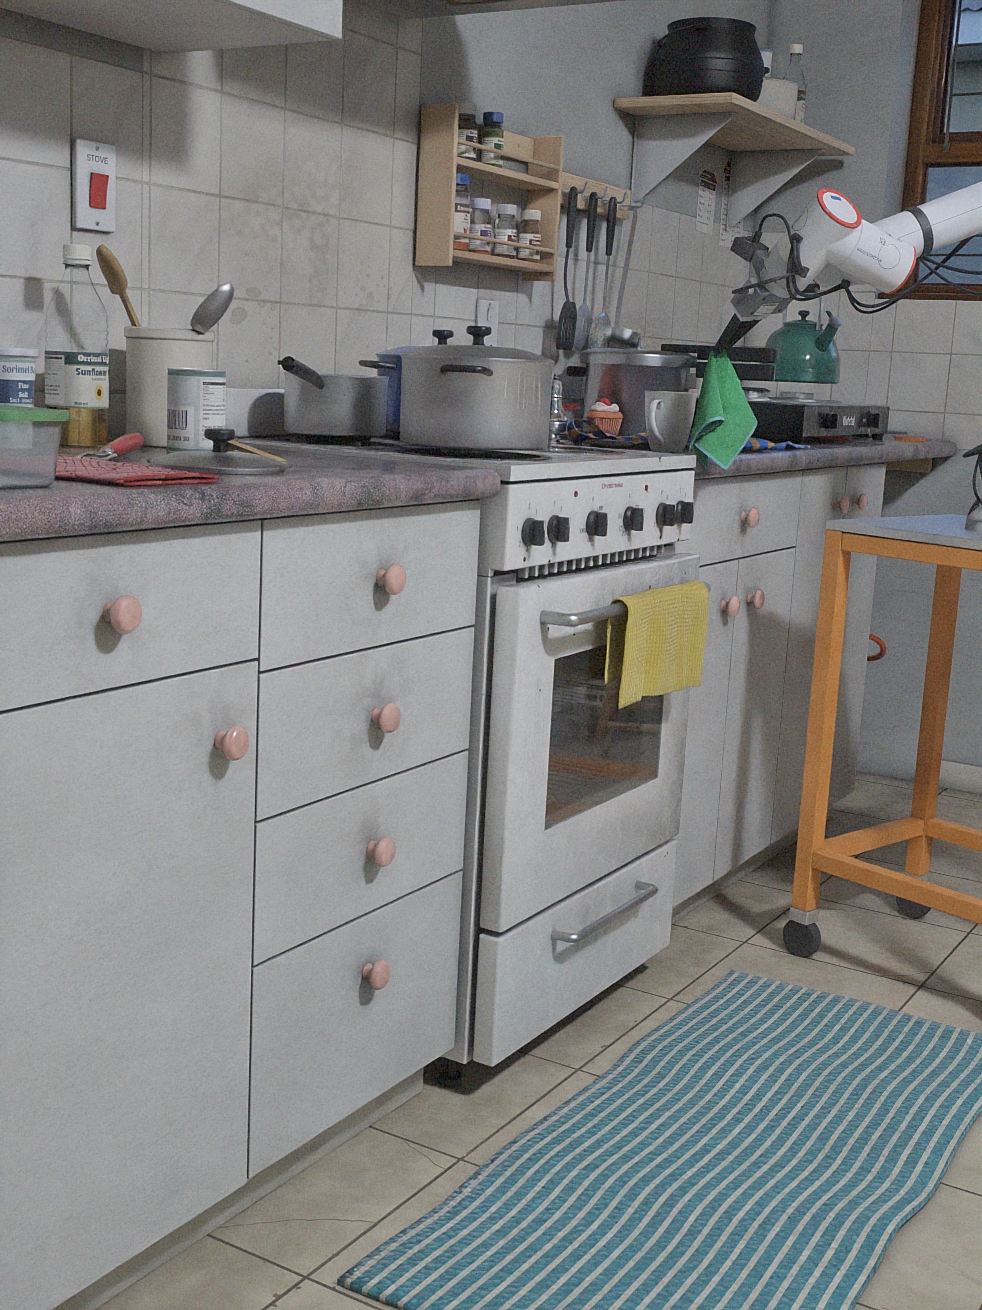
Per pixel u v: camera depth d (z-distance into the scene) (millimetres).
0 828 1397
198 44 2130
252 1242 1819
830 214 2254
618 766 2572
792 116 3653
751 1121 2161
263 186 2435
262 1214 1879
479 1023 2163
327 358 2636
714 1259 1817
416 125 2761
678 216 3725
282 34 2036
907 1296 1776
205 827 1643
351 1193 1936
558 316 3294
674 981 2663
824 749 2724
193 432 1963
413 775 1982
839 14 3929
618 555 2369
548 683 2138
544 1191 1947
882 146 3916
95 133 2126
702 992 2622
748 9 3904
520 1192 1942
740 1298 1741
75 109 2090
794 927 2805
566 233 3177
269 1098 1811
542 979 2255
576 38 3197
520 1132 2112
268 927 1762
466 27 2852
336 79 2552
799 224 2297
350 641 1822
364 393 2274
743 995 2595
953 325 3884
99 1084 1557
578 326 3273
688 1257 1819
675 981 2664
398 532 1876
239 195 2391
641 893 2439
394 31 2668
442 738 2030
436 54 2783
